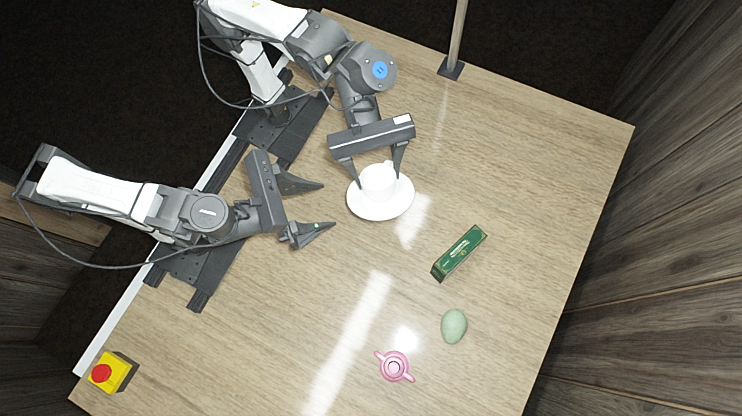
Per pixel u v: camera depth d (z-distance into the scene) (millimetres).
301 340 1028
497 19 2181
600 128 1131
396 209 769
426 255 1066
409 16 2229
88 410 1018
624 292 912
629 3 2147
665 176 981
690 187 842
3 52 2369
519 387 960
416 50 1249
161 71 2248
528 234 1062
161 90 2212
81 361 1057
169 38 2309
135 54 2294
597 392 825
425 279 1048
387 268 1064
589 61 2067
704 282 668
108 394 1026
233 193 1158
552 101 1166
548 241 1053
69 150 2146
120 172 2086
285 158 1137
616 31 2105
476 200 1098
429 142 1158
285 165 1138
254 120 1179
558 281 1022
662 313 737
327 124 1199
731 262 622
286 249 1099
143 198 685
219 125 2122
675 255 781
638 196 1084
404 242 1080
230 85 2188
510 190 1099
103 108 2206
